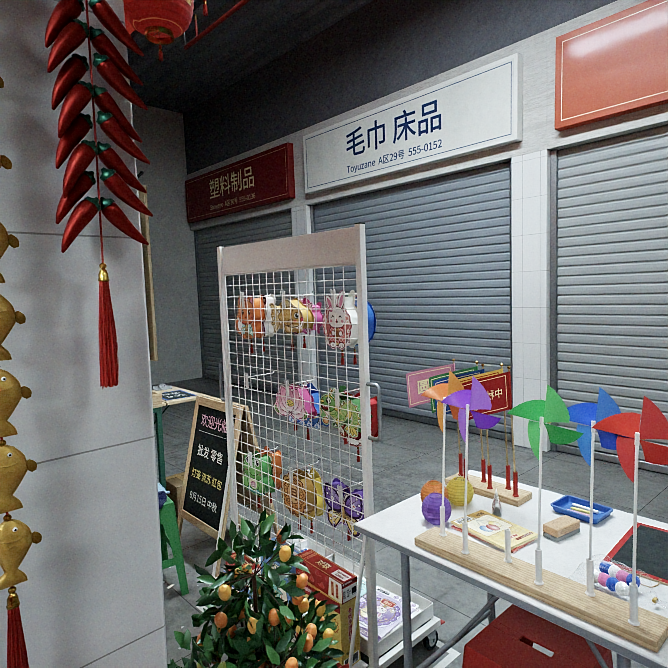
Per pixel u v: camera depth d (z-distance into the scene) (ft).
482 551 4.194
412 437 15.965
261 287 24.083
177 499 10.826
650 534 4.517
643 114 11.913
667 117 11.585
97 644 2.472
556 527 4.481
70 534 2.369
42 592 2.304
